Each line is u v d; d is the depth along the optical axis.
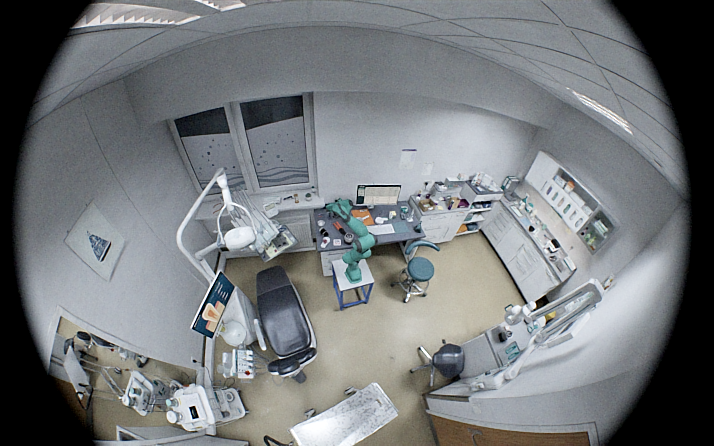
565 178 1.997
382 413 1.037
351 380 1.864
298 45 1.141
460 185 2.829
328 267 2.622
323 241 2.290
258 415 1.439
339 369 1.953
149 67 0.823
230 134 1.939
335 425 0.963
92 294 0.580
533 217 2.677
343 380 1.860
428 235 3.035
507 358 1.250
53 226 0.324
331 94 1.709
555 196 2.083
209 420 0.866
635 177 0.831
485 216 3.285
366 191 2.332
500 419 0.633
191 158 1.978
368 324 2.374
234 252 2.810
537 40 0.344
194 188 2.269
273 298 2.102
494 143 2.447
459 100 1.677
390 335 2.273
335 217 2.646
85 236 0.594
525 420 0.469
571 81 0.552
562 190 1.908
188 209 2.103
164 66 0.886
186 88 1.101
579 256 1.820
